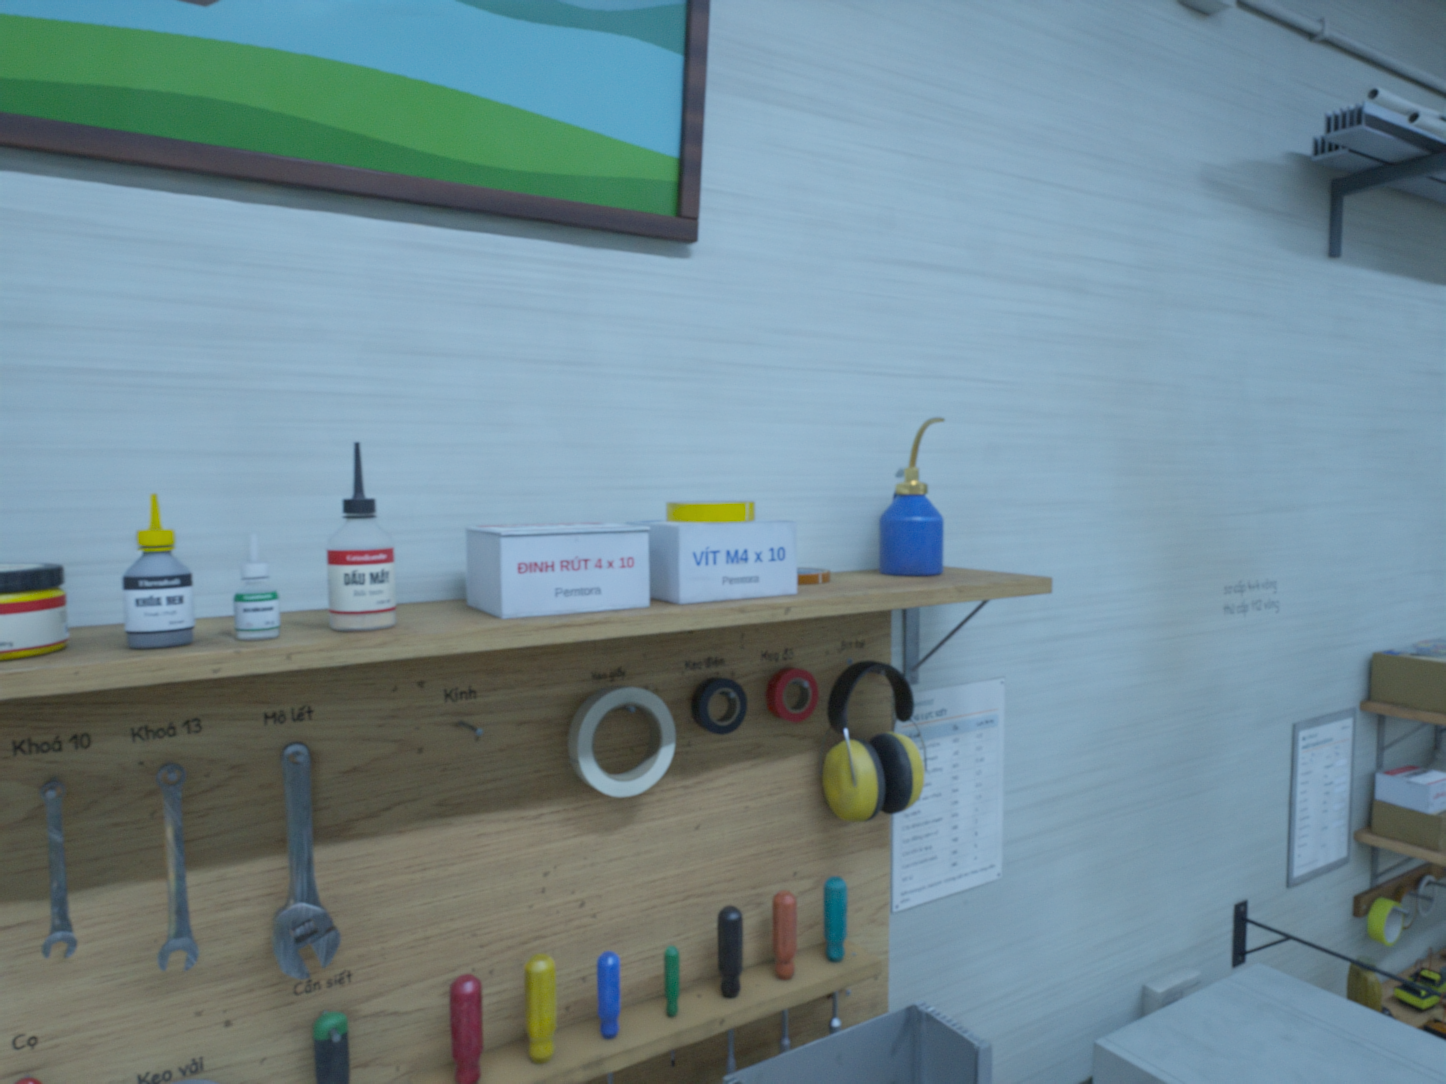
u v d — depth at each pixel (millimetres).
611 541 886
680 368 1101
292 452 892
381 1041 939
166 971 838
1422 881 2127
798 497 1200
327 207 895
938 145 1285
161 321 831
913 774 1181
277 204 873
